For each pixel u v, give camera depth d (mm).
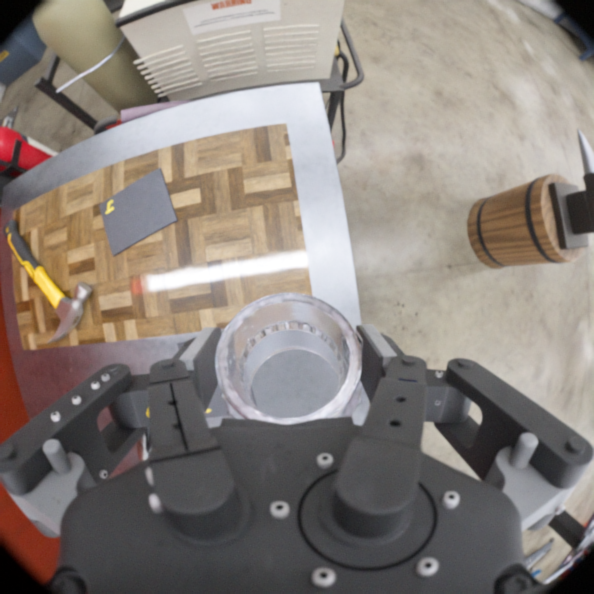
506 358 1341
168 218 407
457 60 1256
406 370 82
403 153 1279
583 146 568
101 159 407
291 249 420
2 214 402
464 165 1288
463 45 1250
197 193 413
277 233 419
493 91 1270
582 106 1284
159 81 568
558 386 1367
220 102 409
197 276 419
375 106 1265
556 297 1336
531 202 826
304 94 412
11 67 970
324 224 423
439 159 1284
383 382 67
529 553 1484
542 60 1259
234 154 412
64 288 413
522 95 1274
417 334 1319
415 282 1308
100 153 407
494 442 57
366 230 1292
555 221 778
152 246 415
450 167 1287
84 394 63
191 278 419
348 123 1267
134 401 77
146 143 409
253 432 58
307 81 698
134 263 415
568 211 732
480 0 1221
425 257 1304
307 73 666
